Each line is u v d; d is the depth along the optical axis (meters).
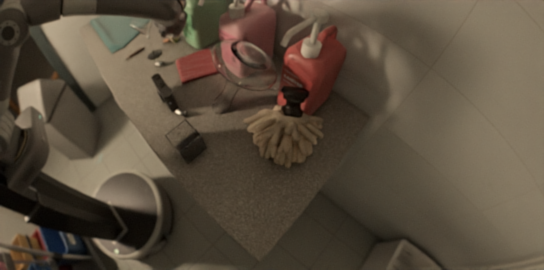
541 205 0.298
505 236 0.482
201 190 0.535
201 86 0.716
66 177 1.254
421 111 0.556
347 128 0.685
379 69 0.575
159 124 0.621
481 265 0.672
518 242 0.424
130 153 1.466
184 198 1.357
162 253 1.144
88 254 0.906
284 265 1.207
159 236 1.018
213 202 0.523
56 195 0.528
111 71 0.727
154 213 1.041
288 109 0.528
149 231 0.985
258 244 0.482
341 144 0.651
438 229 0.813
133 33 0.861
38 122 0.400
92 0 0.248
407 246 1.025
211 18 0.737
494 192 0.469
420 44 0.431
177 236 1.219
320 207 1.427
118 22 0.926
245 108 0.684
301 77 0.528
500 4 0.208
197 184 0.542
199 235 1.246
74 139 1.143
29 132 0.352
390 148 0.753
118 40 0.830
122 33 0.863
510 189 0.406
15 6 0.111
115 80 0.702
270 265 1.199
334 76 0.600
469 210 0.601
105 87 1.621
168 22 0.435
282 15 0.676
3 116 0.238
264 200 0.541
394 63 0.525
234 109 0.678
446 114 0.493
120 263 1.043
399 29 0.446
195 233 1.248
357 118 0.712
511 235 0.452
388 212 1.047
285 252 1.251
